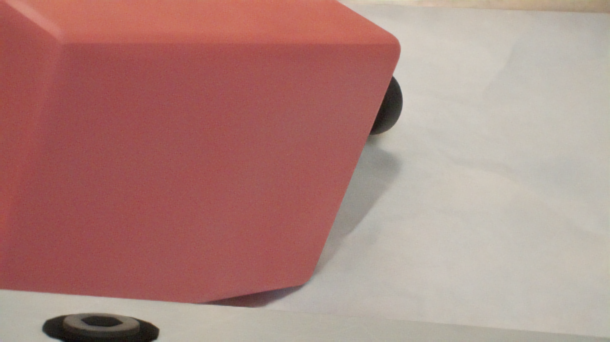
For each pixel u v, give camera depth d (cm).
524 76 54.8
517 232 48.9
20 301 9.0
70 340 8.1
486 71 54.9
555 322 46.1
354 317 9.3
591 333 45.8
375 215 49.2
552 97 54.0
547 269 47.7
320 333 8.8
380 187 50.2
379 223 48.9
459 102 53.5
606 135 52.6
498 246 48.4
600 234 49.0
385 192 50.0
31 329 8.4
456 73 54.7
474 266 47.7
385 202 49.6
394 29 56.5
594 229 49.1
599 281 47.5
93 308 8.9
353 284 46.9
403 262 47.7
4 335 8.2
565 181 50.8
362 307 46.2
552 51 55.9
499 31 56.7
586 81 54.7
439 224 49.0
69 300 9.1
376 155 51.3
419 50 55.6
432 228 48.8
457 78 54.5
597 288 47.2
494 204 49.8
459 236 48.6
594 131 52.7
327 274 47.2
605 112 53.5
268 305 46.1
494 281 47.2
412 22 56.8
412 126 52.5
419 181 50.5
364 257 47.8
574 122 53.0
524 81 54.6
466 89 54.1
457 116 53.0
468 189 50.3
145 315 8.9
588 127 52.9
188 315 9.0
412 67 54.9
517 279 47.4
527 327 45.9
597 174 51.1
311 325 9.0
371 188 50.1
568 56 55.8
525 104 53.6
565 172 51.1
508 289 47.0
